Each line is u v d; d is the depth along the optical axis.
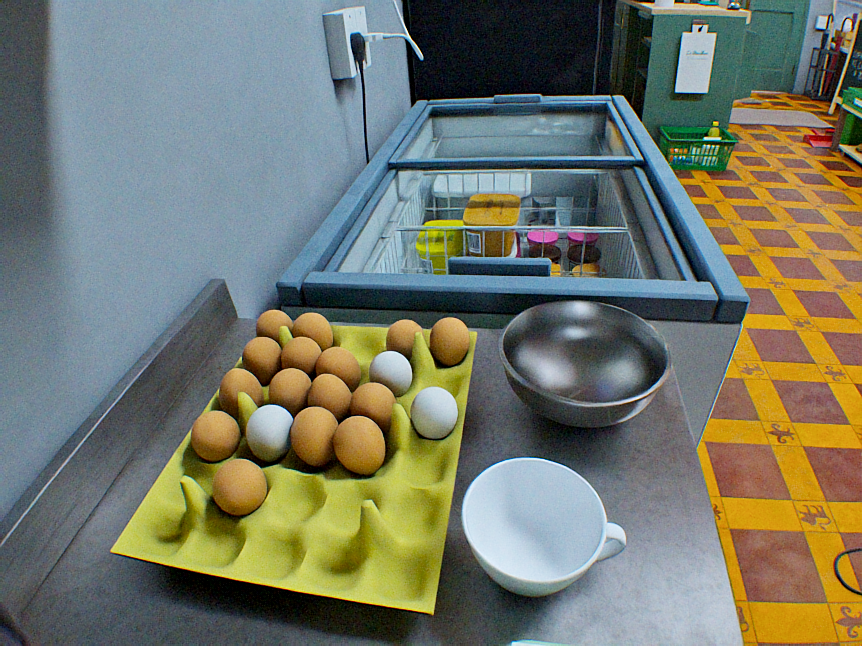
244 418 0.461
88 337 0.447
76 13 0.397
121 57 0.457
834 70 4.394
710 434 1.494
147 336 0.526
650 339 0.475
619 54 4.220
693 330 0.634
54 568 0.389
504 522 0.383
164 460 0.479
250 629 0.345
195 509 0.386
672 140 3.083
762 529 1.227
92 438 0.434
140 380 0.494
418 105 1.506
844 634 0.982
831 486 1.294
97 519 0.427
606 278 0.651
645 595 0.340
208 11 0.583
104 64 0.437
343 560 0.377
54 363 0.411
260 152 0.737
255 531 0.385
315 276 0.720
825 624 1.010
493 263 0.682
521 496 0.383
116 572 0.385
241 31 0.659
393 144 1.202
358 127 1.162
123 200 0.480
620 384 0.492
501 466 0.369
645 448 0.443
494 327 0.690
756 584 1.116
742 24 2.858
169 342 0.536
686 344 0.648
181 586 0.373
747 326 1.886
